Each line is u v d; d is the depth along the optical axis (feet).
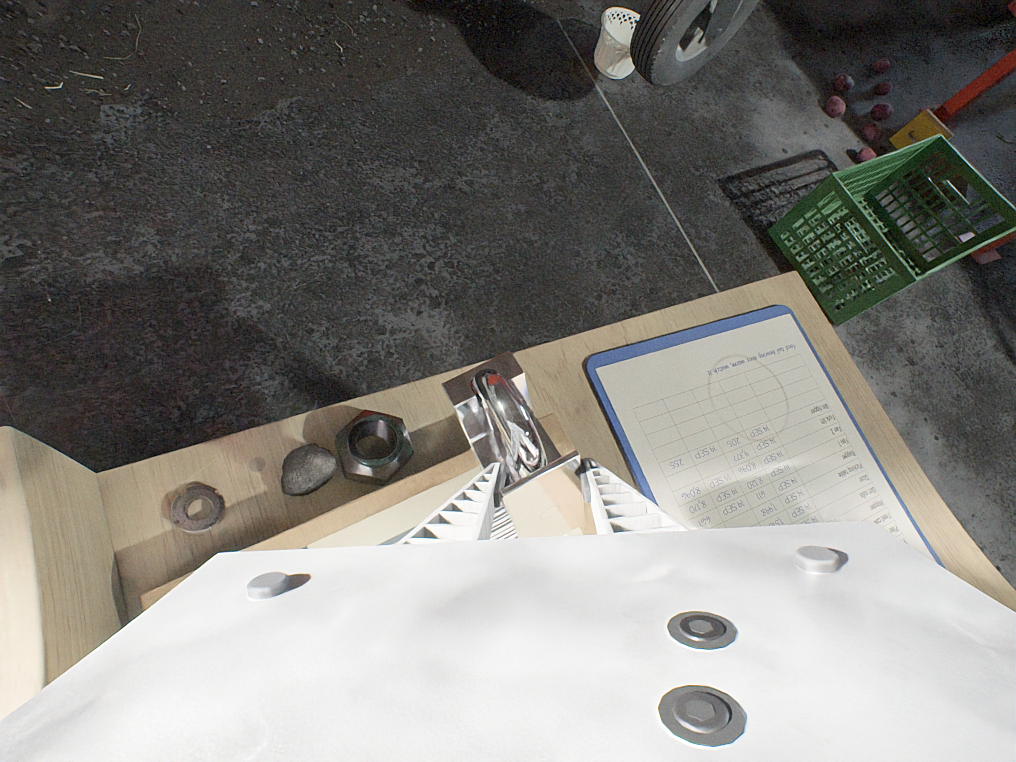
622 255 5.641
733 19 5.188
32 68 4.540
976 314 6.995
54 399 3.684
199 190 4.553
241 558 0.334
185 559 1.029
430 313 4.741
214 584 0.304
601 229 5.693
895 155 6.157
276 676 0.223
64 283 3.978
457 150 5.531
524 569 0.298
